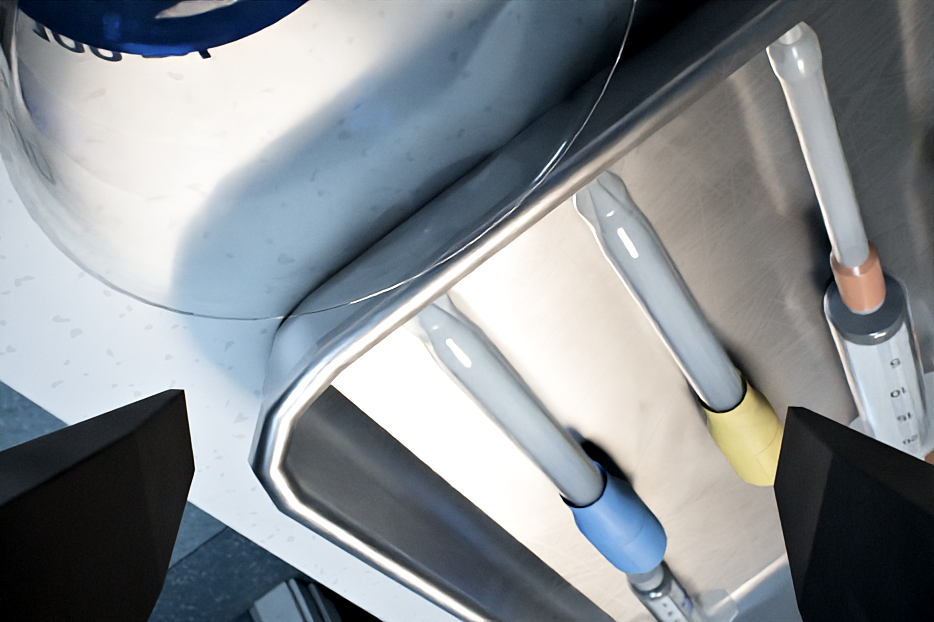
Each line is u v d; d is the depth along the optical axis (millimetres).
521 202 178
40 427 1458
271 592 1987
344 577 276
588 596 354
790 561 109
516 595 303
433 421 247
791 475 110
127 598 99
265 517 243
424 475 258
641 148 219
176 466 111
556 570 329
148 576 103
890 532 86
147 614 103
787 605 418
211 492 228
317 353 180
